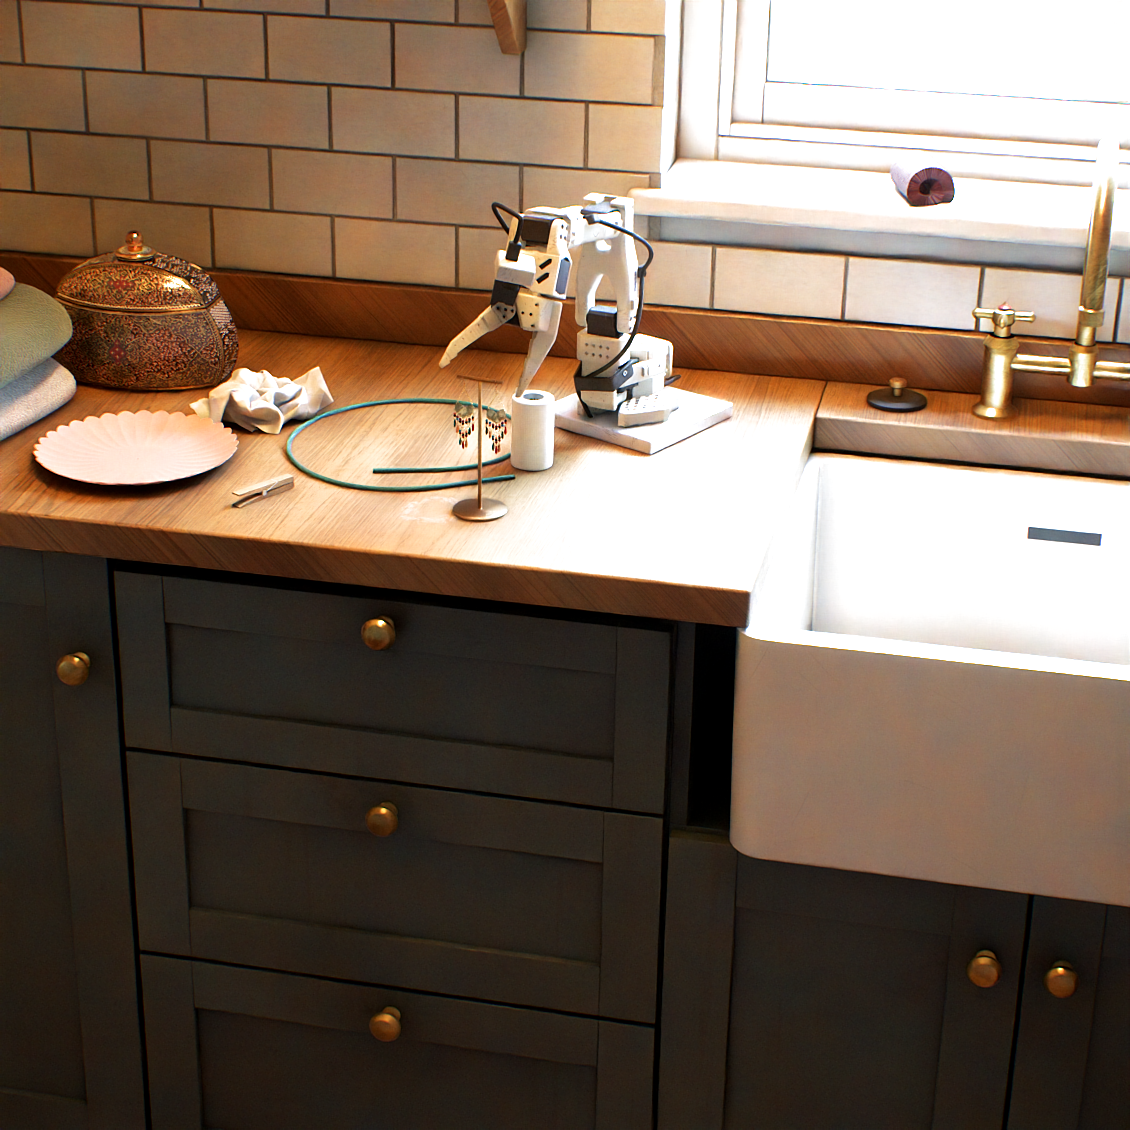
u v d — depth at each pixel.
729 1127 2.428
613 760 2.279
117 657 2.367
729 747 2.457
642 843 2.304
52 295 2.855
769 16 2.716
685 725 2.262
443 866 2.378
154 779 2.406
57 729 2.408
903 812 2.185
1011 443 2.533
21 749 2.438
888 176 2.710
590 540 2.241
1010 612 2.578
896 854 2.205
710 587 2.148
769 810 2.217
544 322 2.244
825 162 2.743
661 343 2.524
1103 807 2.136
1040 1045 2.294
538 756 2.291
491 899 2.381
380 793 2.350
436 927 2.410
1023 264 2.592
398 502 2.322
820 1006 2.343
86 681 2.376
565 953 2.387
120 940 2.500
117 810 2.432
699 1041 2.384
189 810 2.421
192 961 2.490
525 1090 2.469
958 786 2.160
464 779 2.321
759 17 2.707
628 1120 2.444
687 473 2.406
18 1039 2.599
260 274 2.790
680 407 2.541
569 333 2.723
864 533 2.580
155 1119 2.590
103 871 2.468
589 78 2.606
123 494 2.330
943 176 2.589
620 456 2.447
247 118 2.716
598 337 2.437
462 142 2.670
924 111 2.708
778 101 2.742
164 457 2.417
